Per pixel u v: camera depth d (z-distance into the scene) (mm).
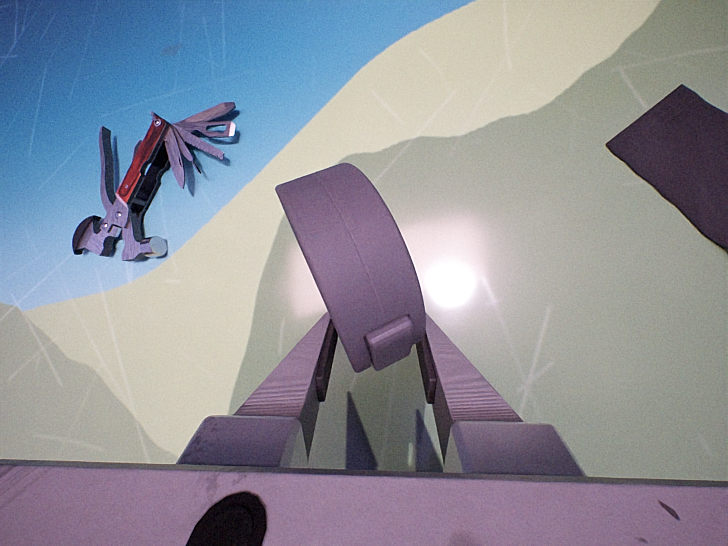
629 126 231
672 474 200
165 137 278
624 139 230
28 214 314
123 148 306
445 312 236
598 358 216
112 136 311
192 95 302
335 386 242
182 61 309
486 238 239
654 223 222
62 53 337
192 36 312
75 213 305
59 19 345
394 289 64
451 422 59
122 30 328
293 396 65
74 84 328
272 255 265
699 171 219
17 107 337
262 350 255
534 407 218
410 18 275
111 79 321
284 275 261
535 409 217
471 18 266
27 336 294
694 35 235
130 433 264
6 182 325
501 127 249
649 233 221
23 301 300
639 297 217
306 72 285
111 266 290
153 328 274
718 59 230
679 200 219
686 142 223
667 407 205
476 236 240
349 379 241
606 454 207
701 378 204
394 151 260
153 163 287
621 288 219
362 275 62
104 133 295
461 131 254
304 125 278
